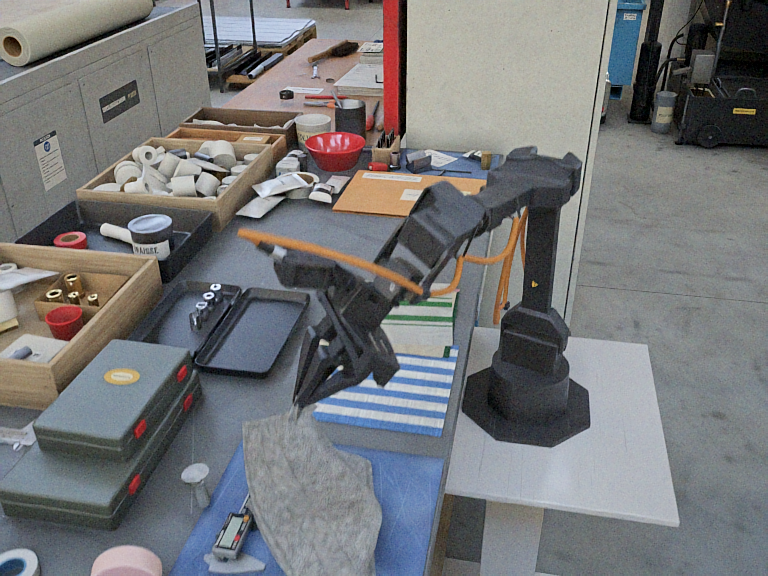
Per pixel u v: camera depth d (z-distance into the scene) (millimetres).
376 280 705
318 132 1908
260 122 2071
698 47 4773
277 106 2290
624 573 1818
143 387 946
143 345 1027
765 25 4501
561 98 1820
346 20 7908
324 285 661
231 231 1530
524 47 1777
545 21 1739
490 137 1906
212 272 1380
